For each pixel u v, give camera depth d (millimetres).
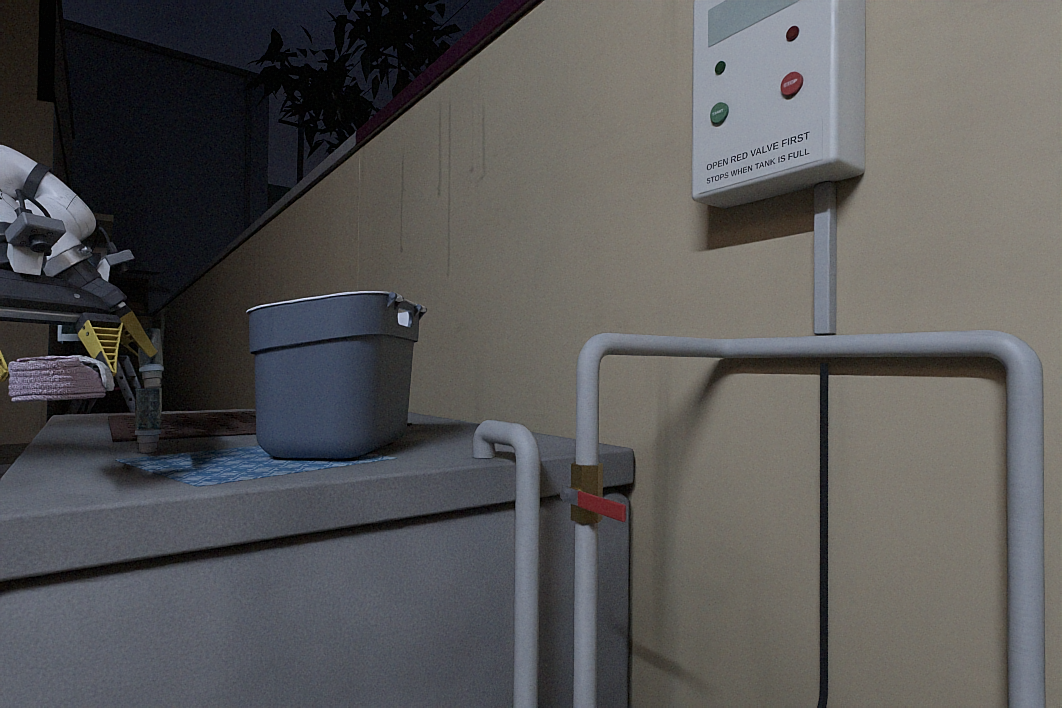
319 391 776
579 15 1123
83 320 640
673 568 917
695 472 886
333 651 679
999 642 587
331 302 768
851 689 699
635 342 708
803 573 749
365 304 780
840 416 715
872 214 690
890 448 670
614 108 1041
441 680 760
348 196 2155
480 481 797
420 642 743
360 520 699
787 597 766
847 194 713
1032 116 573
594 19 1088
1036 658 541
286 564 649
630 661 986
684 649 897
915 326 652
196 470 725
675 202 927
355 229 2090
